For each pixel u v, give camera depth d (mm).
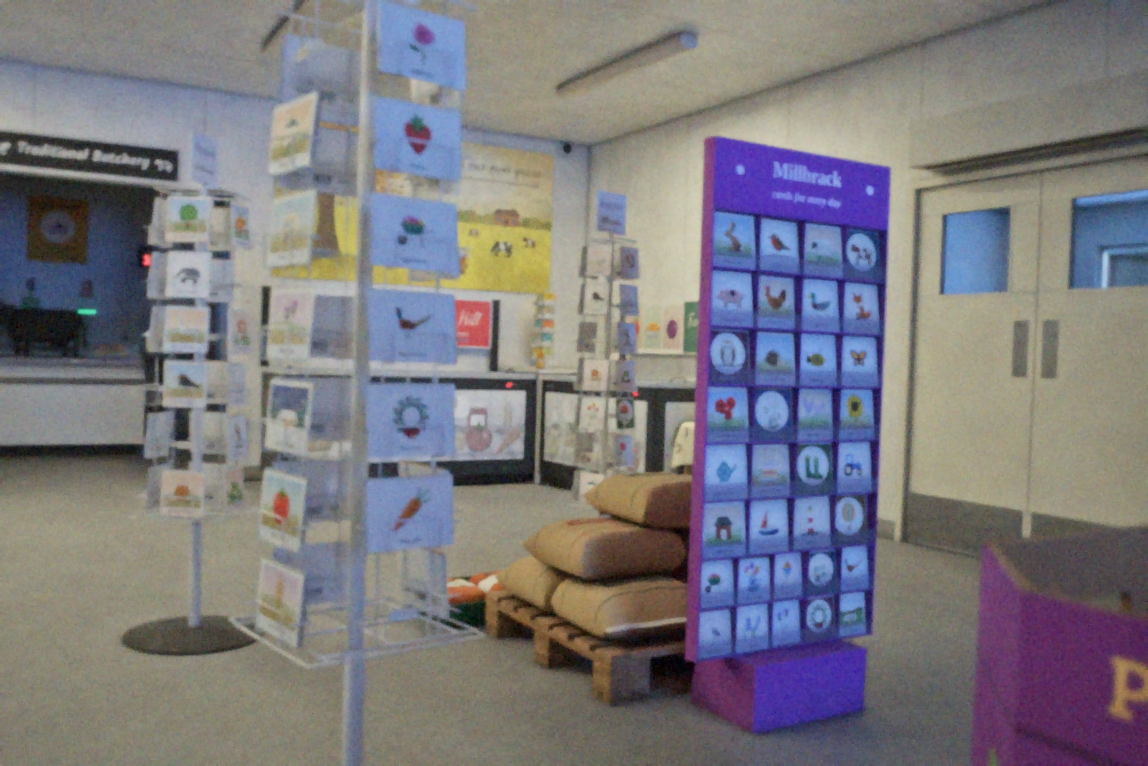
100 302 11280
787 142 6826
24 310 8577
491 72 6808
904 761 2597
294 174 2000
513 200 8723
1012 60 5297
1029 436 5203
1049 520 5093
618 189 8677
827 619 3057
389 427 1794
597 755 2585
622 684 2980
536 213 8841
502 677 3193
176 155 7323
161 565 4624
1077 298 4976
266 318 7622
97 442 8907
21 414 8591
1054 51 5080
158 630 3489
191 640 3392
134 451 9150
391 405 1799
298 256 1774
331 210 7925
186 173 7379
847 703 2949
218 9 5661
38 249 10934
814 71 6524
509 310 8763
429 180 2052
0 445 8597
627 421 4209
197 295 3323
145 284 11513
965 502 5544
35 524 5524
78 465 8232
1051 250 5104
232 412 7621
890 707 3013
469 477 7807
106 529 5461
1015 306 5286
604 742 2675
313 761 2482
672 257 7973
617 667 2968
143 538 5249
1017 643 982
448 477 1888
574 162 9027
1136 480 4699
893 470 5984
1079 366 4963
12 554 4728
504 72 6799
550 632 3277
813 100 6610
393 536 1806
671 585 3228
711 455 2809
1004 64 5340
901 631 3892
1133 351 4721
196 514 3358
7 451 8626
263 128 7645
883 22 5533
